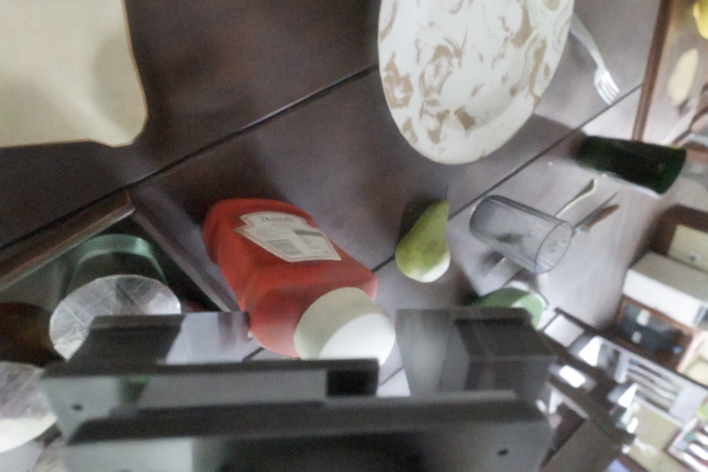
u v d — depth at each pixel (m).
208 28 0.232
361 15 0.281
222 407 0.079
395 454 0.079
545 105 0.452
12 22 0.178
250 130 0.275
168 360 0.093
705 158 2.021
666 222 3.176
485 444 0.080
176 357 0.099
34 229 0.228
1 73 0.183
